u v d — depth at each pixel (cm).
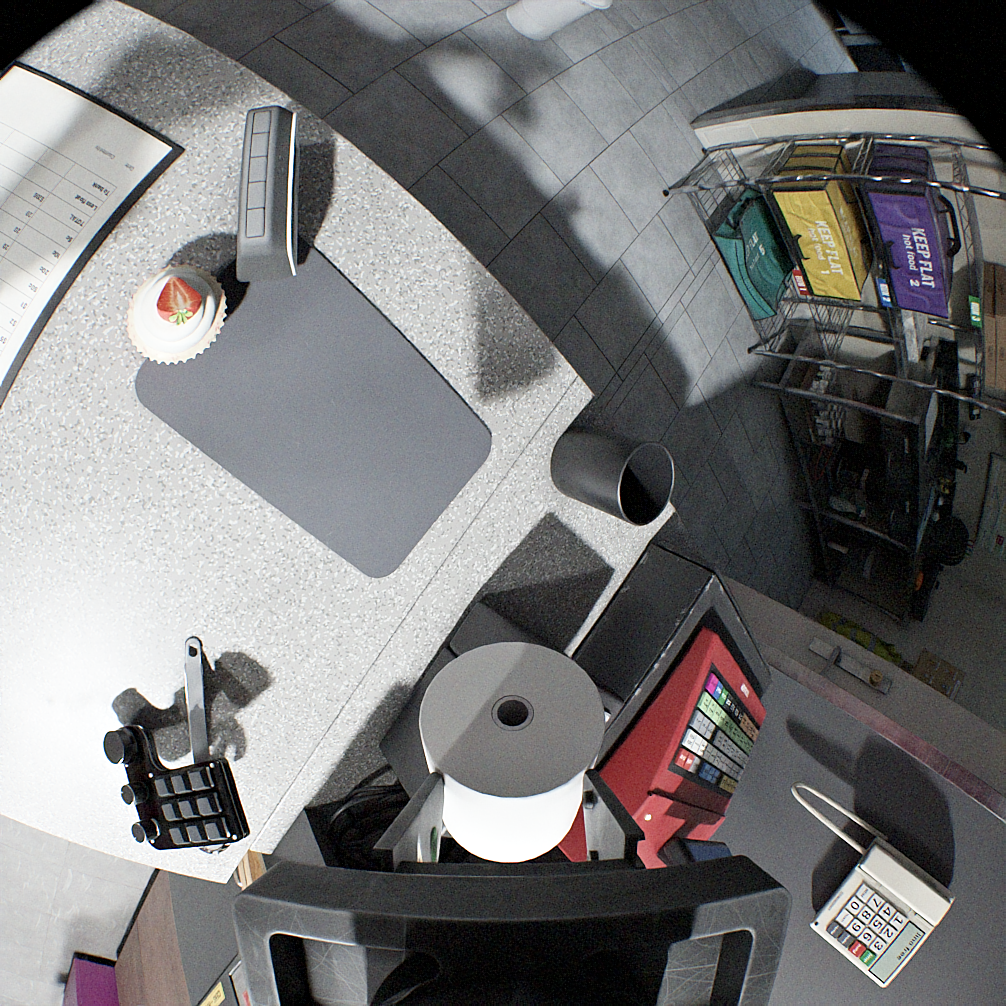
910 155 60.7
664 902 6.8
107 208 21.1
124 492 31.2
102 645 34.2
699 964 7.4
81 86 13.9
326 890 7.8
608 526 56.5
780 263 155.6
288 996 7.2
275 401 34.1
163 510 33.3
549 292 136.6
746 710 65.1
